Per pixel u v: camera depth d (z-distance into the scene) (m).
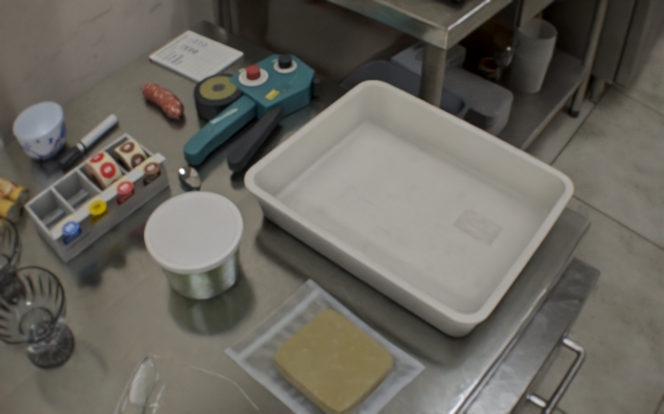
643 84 2.285
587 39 2.000
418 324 0.751
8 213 0.837
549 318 0.818
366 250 0.825
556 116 2.122
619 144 2.030
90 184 0.846
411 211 0.871
